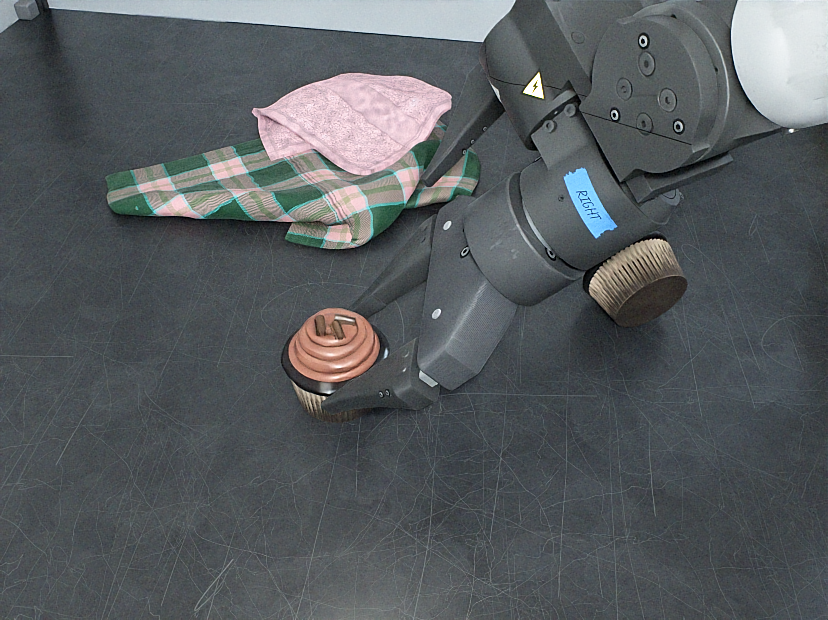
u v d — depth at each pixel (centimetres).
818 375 51.6
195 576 41.1
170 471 45.9
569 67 33.5
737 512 44.0
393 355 41.5
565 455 46.8
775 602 40.2
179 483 45.3
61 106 77.3
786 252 60.9
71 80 81.2
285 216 61.9
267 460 46.5
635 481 45.5
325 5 88.5
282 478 45.6
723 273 59.1
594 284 53.4
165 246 61.3
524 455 46.8
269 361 52.3
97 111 76.6
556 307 56.3
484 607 39.9
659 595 40.4
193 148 71.7
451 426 48.4
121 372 51.6
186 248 61.1
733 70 26.3
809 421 48.8
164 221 63.6
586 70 32.8
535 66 35.5
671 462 46.5
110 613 39.6
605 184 34.3
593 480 45.5
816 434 48.0
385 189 62.0
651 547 42.4
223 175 67.7
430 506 44.2
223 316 55.5
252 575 41.2
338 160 68.8
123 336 54.0
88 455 46.7
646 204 34.4
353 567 41.5
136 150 71.4
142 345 53.4
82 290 57.5
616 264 51.7
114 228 62.9
